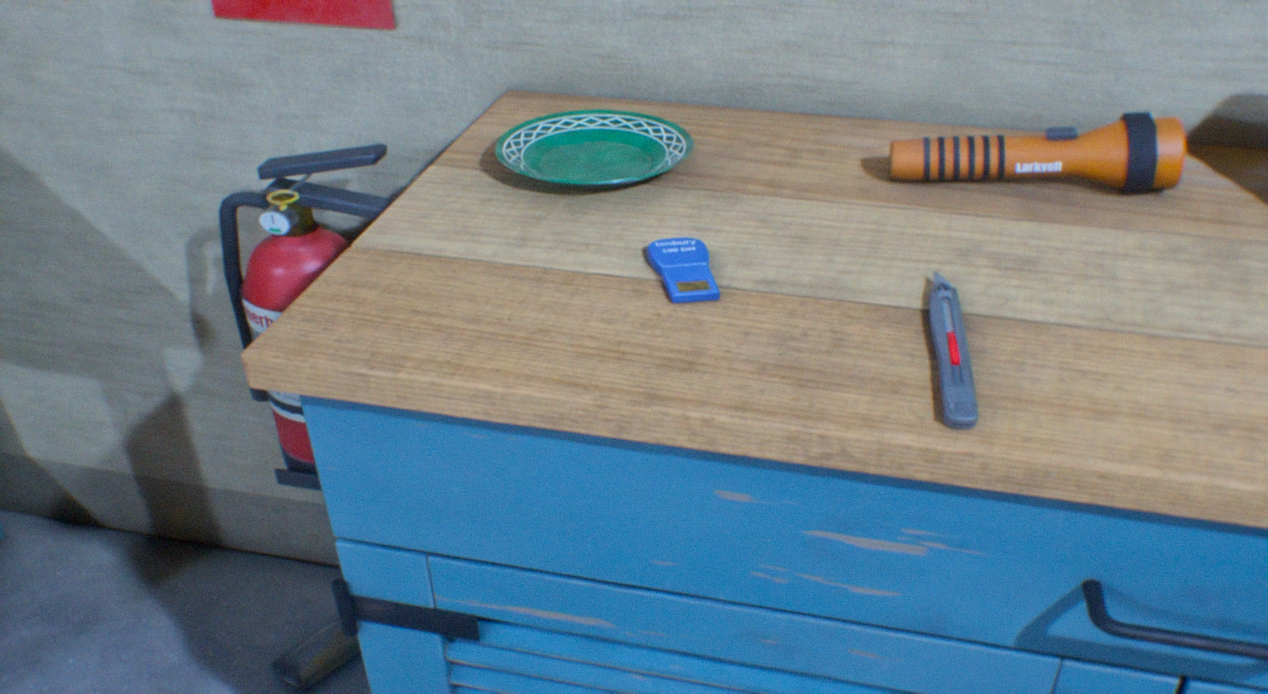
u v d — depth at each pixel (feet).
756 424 2.318
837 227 2.908
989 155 2.976
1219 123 3.196
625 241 2.877
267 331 2.603
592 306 2.654
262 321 3.862
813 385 2.406
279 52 3.746
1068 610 2.475
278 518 5.168
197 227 4.265
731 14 3.327
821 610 2.651
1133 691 2.574
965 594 2.517
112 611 5.087
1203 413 2.307
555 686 3.100
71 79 4.002
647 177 3.017
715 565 2.643
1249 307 2.593
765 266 2.772
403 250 2.870
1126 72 3.172
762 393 2.389
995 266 2.750
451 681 3.169
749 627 2.744
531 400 2.418
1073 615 2.480
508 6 3.470
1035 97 3.269
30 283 4.645
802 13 3.279
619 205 3.020
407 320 2.625
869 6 3.225
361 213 3.668
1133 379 2.398
